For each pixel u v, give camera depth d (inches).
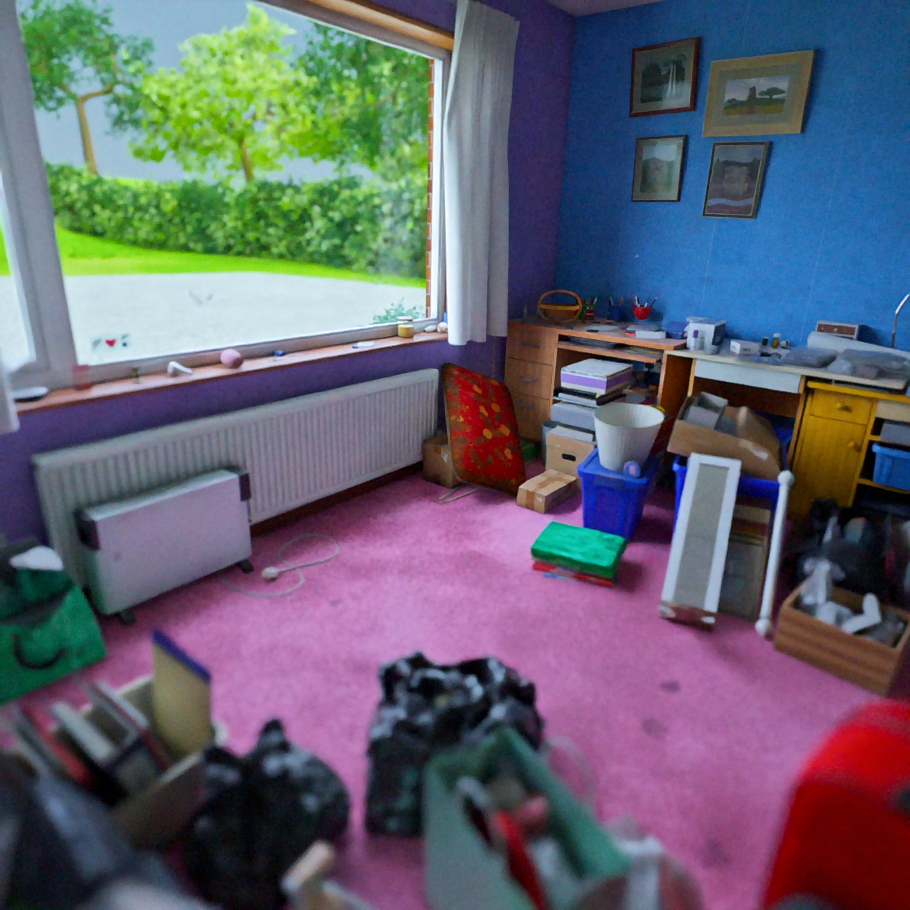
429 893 49.68
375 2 100.62
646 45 133.88
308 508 114.44
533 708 63.14
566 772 62.76
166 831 52.90
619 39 137.00
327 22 100.99
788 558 100.32
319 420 107.25
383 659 78.09
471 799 49.89
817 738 68.14
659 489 131.84
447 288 126.66
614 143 143.10
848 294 121.97
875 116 112.88
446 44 117.85
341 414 111.04
